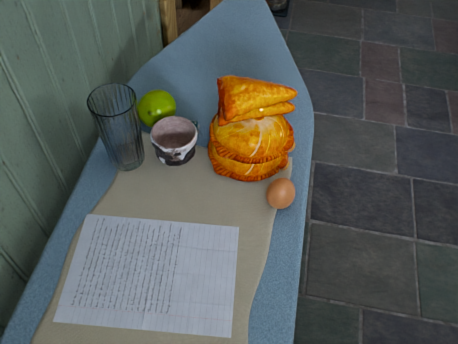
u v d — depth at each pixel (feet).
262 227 2.195
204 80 2.820
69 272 2.014
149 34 3.605
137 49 3.384
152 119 2.416
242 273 2.046
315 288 5.041
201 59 2.942
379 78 7.242
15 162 2.000
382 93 7.029
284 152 2.278
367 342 4.705
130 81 2.790
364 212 5.681
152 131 2.266
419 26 8.146
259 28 3.170
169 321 1.900
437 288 5.100
